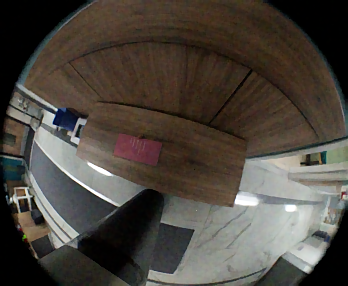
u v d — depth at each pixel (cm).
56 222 66.1
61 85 26.3
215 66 17.2
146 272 14.8
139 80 27.8
